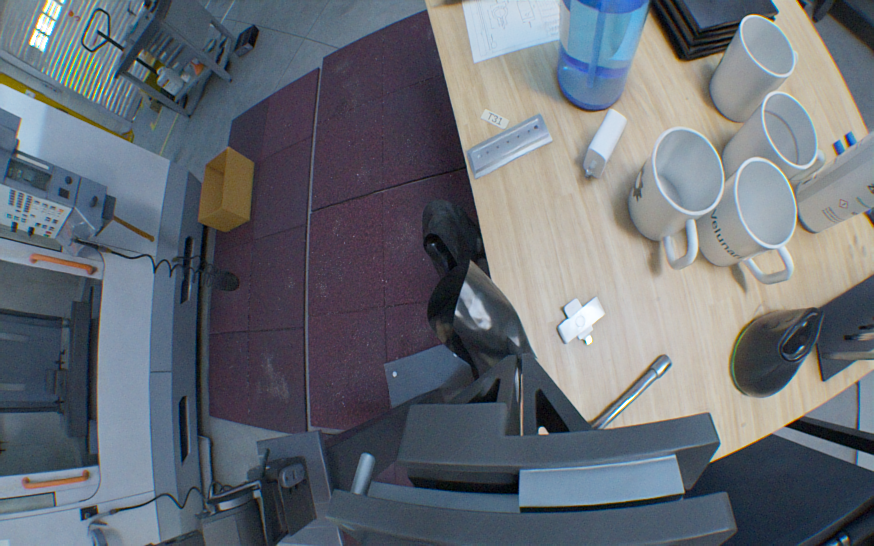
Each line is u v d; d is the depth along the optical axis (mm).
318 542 437
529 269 369
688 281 299
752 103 252
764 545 263
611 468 60
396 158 1512
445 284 230
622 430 62
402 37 1644
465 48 451
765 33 222
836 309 209
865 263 195
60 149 938
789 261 194
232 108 2231
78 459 1119
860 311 191
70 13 1858
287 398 1530
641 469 56
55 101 2284
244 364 1684
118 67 1754
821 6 724
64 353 1158
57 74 2284
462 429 79
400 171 1492
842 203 176
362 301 1453
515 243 380
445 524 63
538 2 419
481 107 425
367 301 1444
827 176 191
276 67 2086
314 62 1918
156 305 1435
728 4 255
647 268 319
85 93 2736
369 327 1419
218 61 2438
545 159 382
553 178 375
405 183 1483
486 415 80
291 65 2014
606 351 323
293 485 427
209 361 1819
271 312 1656
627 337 317
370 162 1565
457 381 1231
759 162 210
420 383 1282
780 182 201
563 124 380
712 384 271
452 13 472
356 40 1777
